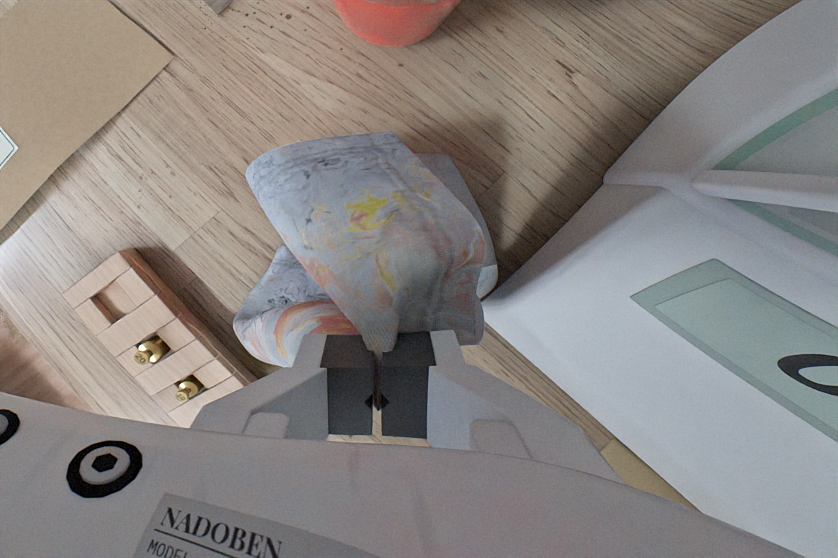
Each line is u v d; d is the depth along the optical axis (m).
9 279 0.311
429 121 0.262
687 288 0.163
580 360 0.185
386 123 0.268
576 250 0.186
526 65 0.253
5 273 0.312
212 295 0.274
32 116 0.308
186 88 0.303
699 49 0.226
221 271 0.276
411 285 0.090
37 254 0.308
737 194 0.134
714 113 0.173
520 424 0.053
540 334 0.193
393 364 0.076
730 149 0.151
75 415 0.055
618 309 0.176
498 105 0.253
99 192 0.305
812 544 0.165
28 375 1.247
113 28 0.321
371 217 0.110
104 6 0.327
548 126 0.243
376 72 0.275
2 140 0.305
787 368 0.156
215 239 0.280
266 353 0.201
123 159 0.305
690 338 0.165
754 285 0.155
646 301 0.170
